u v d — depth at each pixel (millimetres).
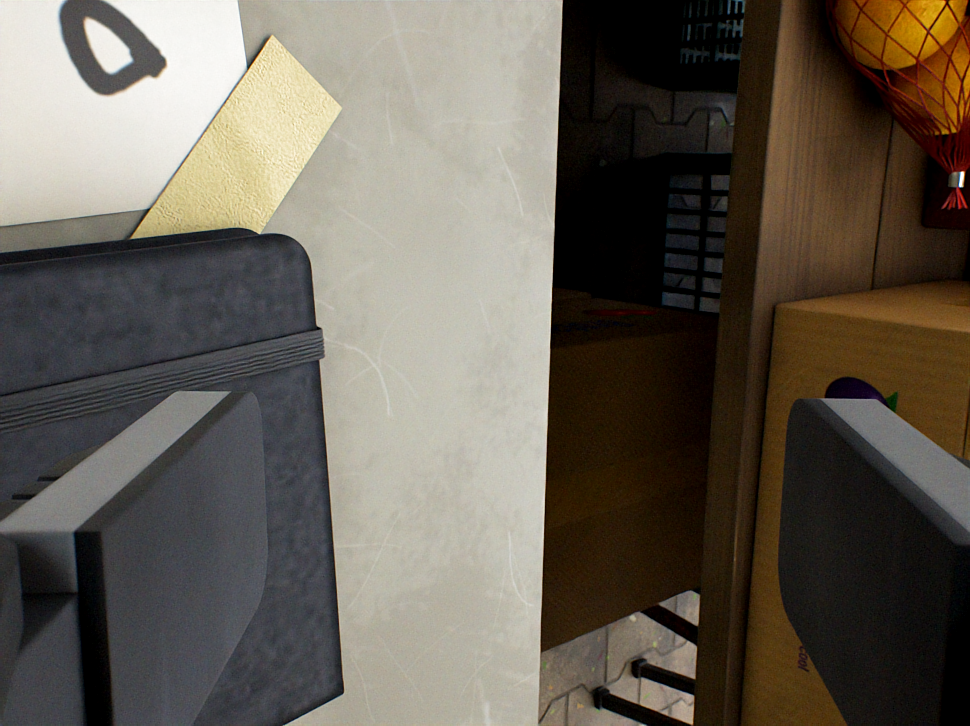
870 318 546
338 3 184
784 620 606
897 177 659
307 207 187
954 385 518
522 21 216
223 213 175
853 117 608
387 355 206
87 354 149
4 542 59
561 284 1548
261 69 175
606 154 1566
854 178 622
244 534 94
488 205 218
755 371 584
